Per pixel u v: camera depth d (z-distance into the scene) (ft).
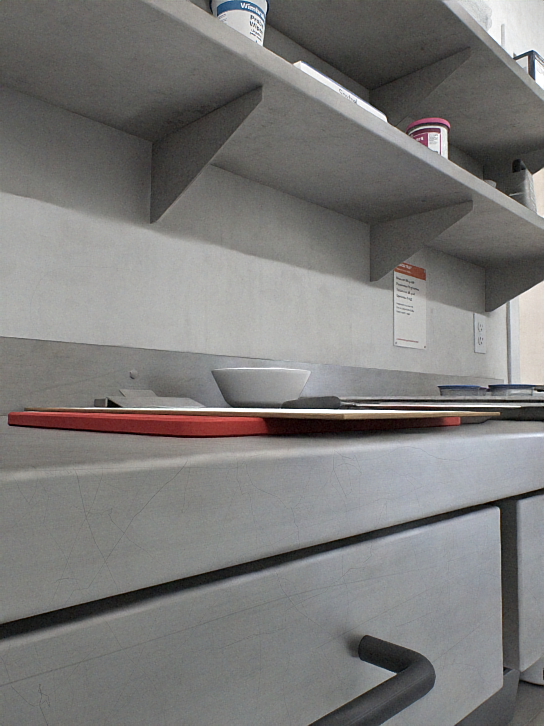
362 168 3.394
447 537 1.145
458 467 1.107
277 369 2.677
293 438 1.009
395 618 1.008
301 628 0.840
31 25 2.133
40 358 2.551
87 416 1.192
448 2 3.578
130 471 0.610
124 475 0.604
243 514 0.718
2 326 2.513
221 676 0.733
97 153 2.870
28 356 2.514
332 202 3.969
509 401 2.439
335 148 3.133
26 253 2.601
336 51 4.036
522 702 4.460
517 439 1.305
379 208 4.081
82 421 1.199
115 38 2.204
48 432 1.134
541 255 5.309
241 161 3.312
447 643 1.127
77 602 0.566
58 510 0.553
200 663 0.711
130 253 2.978
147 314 3.034
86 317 2.791
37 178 2.651
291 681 0.821
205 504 0.677
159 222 3.112
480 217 4.256
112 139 2.933
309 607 0.854
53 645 0.584
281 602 0.814
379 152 3.177
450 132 5.216
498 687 1.272
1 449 0.720
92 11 2.053
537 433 1.396
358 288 4.348
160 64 2.371
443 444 1.072
